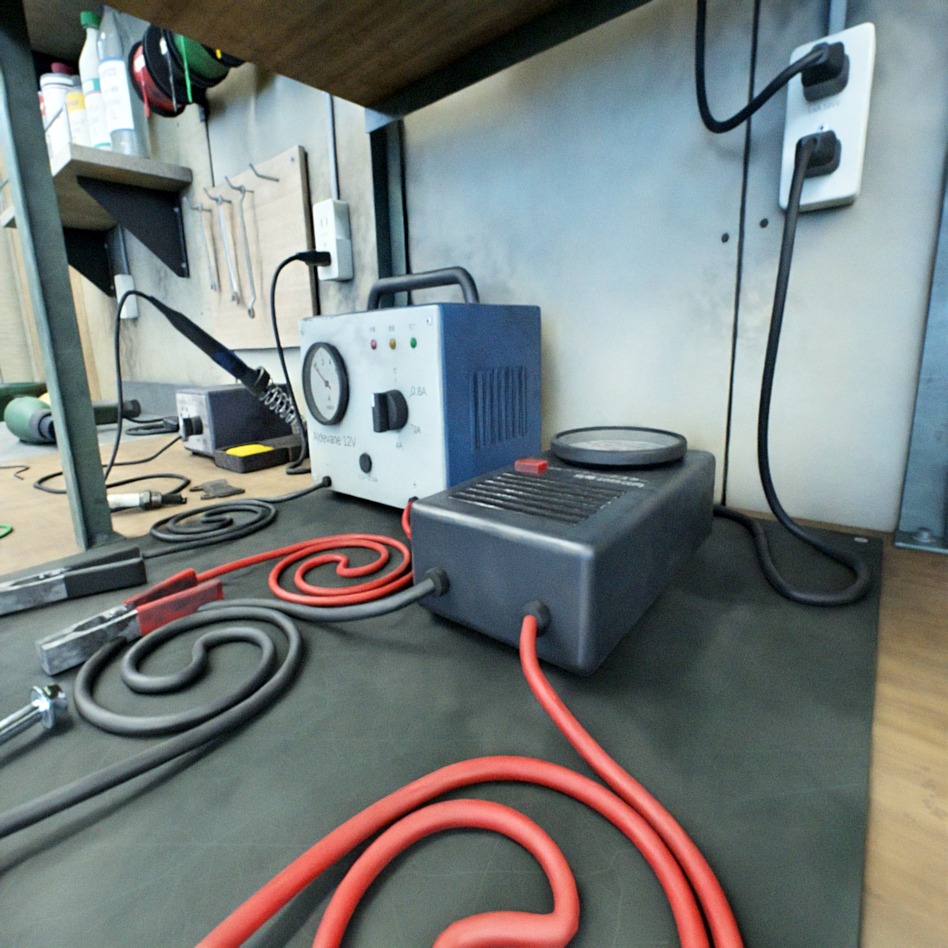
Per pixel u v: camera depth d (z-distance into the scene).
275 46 0.475
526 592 0.226
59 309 0.406
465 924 0.128
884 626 0.260
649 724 0.199
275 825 0.165
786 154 0.362
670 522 0.276
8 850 0.161
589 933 0.131
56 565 0.381
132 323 1.347
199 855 0.156
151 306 1.243
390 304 0.668
